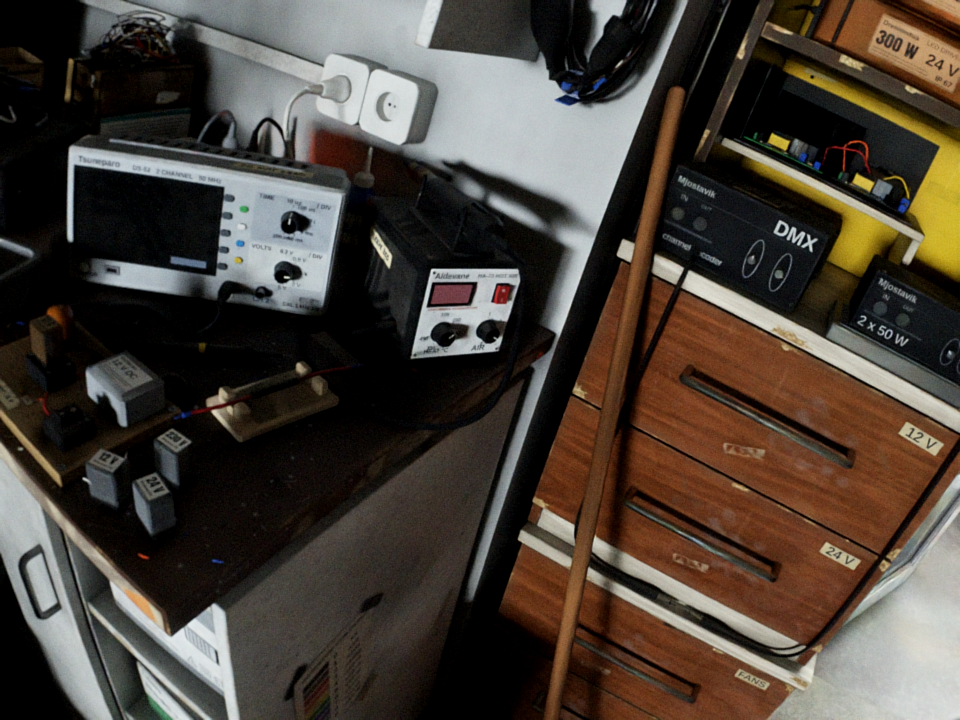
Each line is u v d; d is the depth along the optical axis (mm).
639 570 1030
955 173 1030
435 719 1233
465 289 668
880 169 985
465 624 1159
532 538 1040
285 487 479
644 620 1042
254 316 643
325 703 700
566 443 958
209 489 442
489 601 1265
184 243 576
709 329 828
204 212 567
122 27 749
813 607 935
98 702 663
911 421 790
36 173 585
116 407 422
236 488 455
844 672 1778
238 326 617
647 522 966
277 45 837
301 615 556
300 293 653
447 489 791
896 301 749
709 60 860
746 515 911
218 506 434
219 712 559
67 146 638
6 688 820
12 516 530
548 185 799
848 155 1015
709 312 820
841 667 1792
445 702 1276
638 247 786
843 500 858
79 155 484
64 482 374
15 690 829
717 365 842
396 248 660
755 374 831
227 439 490
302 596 544
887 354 768
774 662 995
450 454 746
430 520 783
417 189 856
